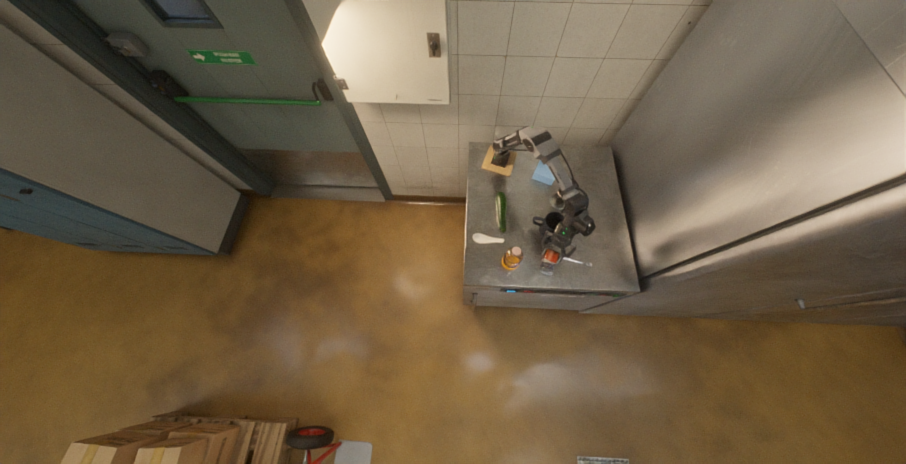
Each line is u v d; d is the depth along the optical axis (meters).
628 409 1.790
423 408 1.797
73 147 1.309
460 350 1.928
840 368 1.875
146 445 1.407
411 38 0.992
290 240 2.246
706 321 1.994
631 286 1.203
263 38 1.265
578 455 1.700
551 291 1.249
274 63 1.377
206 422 1.652
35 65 1.185
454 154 1.792
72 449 1.284
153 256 2.199
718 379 1.853
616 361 1.897
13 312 2.040
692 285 1.054
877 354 1.907
